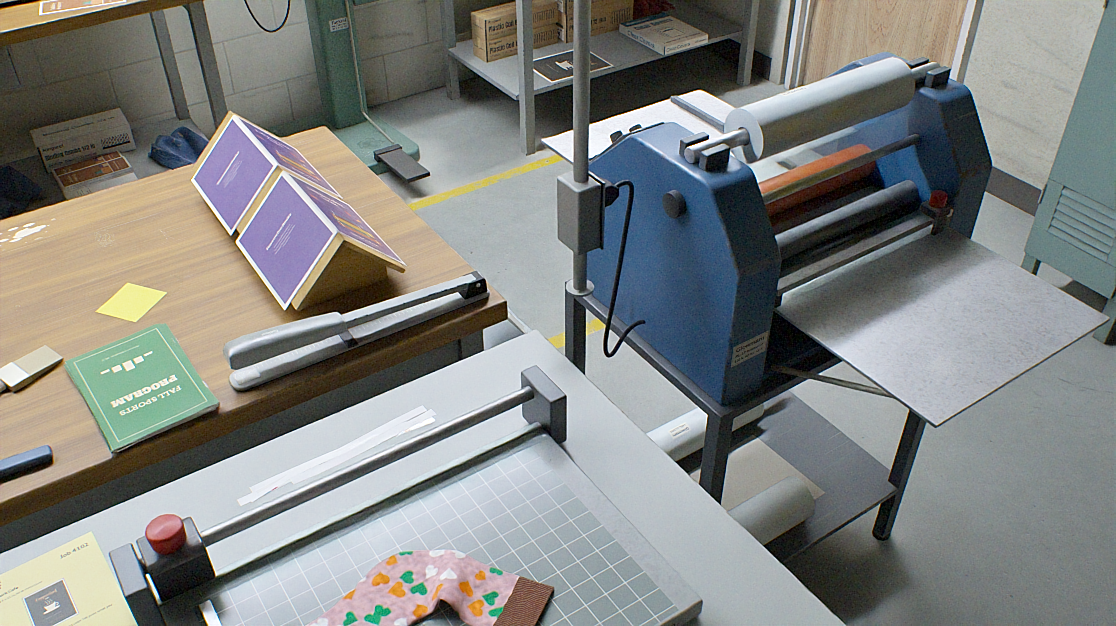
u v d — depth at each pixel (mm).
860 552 2140
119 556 984
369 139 3588
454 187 3404
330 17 3401
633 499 1150
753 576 1060
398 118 3830
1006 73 3124
